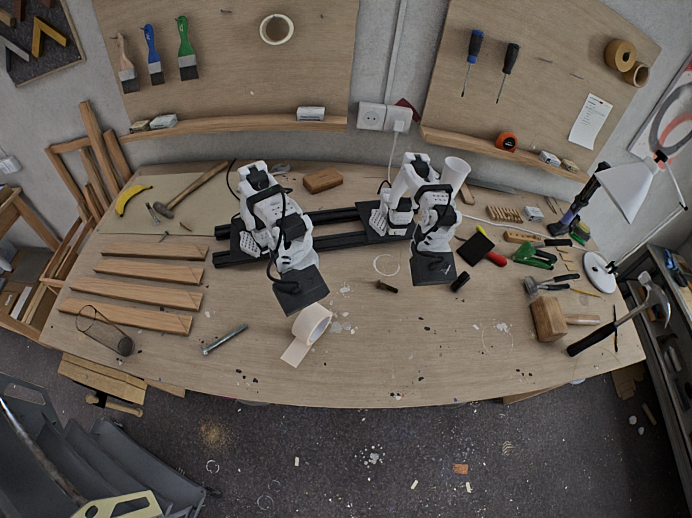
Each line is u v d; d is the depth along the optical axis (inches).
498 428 48.20
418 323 24.02
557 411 49.83
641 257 48.84
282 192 15.06
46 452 19.26
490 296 26.40
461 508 37.72
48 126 25.04
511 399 49.05
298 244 15.45
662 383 48.67
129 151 33.03
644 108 22.61
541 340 23.03
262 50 23.39
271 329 22.42
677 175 29.97
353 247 28.50
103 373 17.24
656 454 38.07
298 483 40.11
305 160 37.72
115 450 32.77
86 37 17.07
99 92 23.74
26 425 18.49
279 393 19.33
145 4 15.92
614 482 36.04
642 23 13.99
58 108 23.33
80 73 20.51
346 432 47.21
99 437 33.19
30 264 47.50
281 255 14.96
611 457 40.34
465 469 42.93
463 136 31.56
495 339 23.50
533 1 16.21
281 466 41.77
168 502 24.22
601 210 41.62
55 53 16.67
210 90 26.64
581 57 19.69
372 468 43.11
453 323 24.26
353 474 42.17
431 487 40.82
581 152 30.99
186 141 33.41
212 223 28.74
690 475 29.69
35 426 19.94
